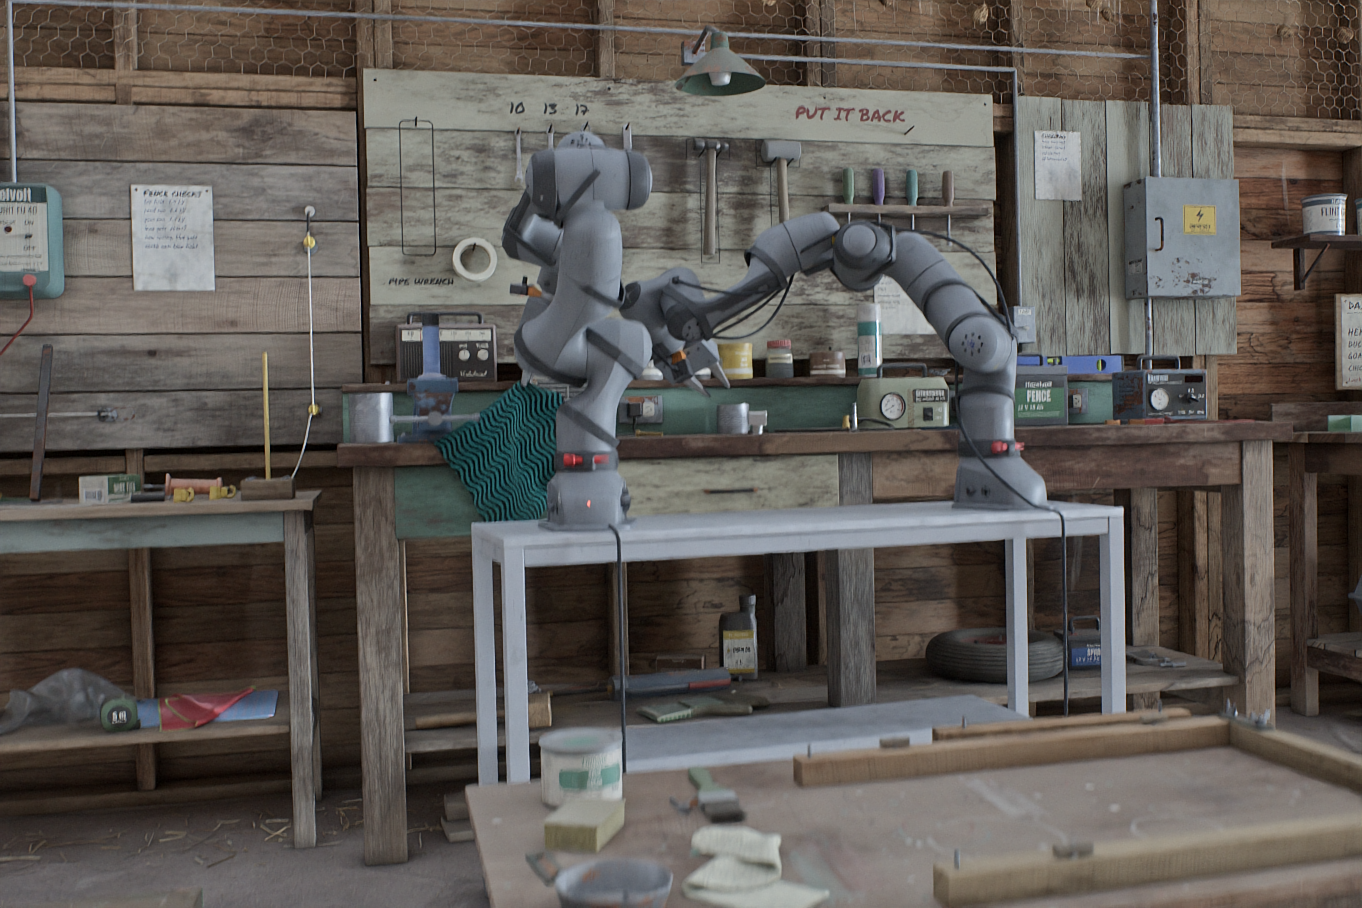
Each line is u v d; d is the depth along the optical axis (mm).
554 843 1509
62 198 3057
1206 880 1354
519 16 3418
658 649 3534
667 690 3128
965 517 2392
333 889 2547
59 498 3166
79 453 3177
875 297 3552
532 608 3452
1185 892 1322
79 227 3067
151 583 3192
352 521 3335
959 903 1292
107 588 3195
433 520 2694
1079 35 3814
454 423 3169
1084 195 3705
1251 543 3174
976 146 3624
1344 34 3902
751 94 3461
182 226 3121
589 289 2188
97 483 2824
